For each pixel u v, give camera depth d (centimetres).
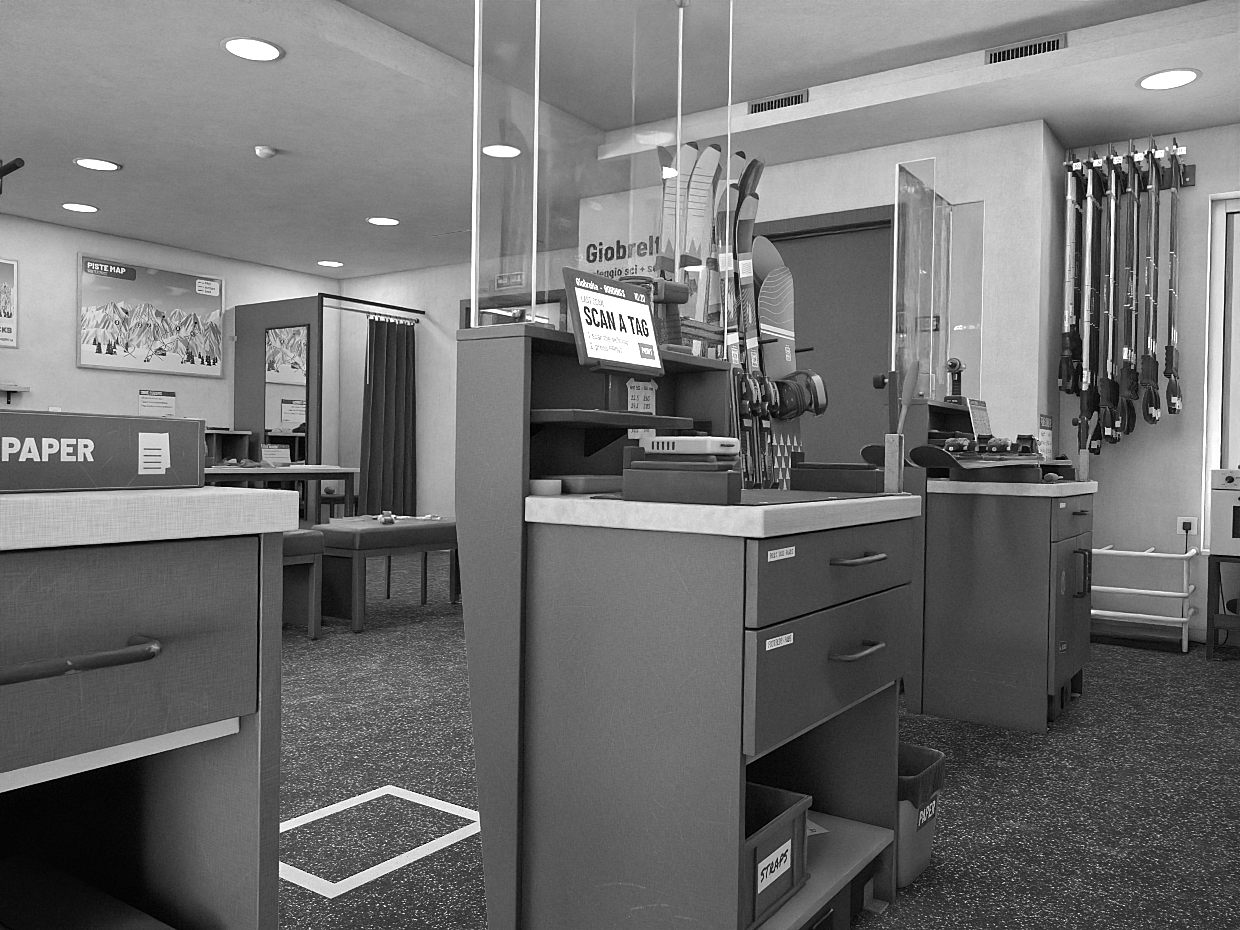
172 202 637.6
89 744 57.3
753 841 142.8
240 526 63.9
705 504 137.7
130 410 752.5
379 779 252.7
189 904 71.7
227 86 432.0
